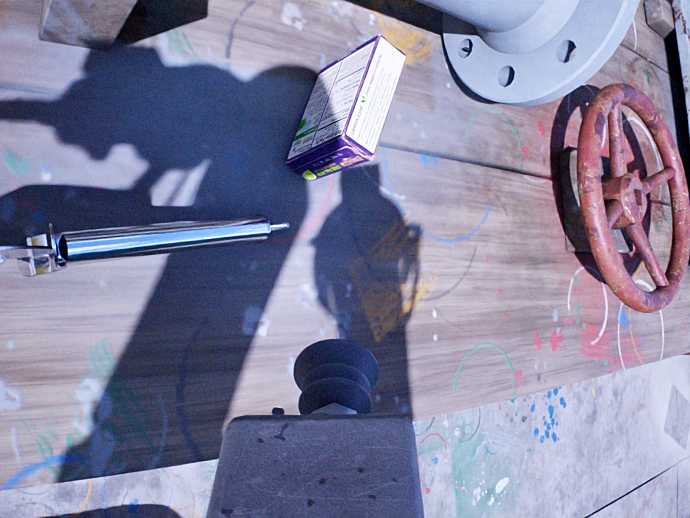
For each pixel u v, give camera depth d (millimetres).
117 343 315
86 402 301
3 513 869
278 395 375
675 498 2384
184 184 349
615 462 2052
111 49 326
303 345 390
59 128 304
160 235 291
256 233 344
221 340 354
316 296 400
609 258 505
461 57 472
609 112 562
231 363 357
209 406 345
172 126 345
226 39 374
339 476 80
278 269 384
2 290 280
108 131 322
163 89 343
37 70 298
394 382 436
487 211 521
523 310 542
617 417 2079
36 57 298
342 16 438
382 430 87
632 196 571
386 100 358
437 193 483
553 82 393
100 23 288
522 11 377
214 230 319
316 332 398
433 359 463
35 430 283
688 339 789
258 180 379
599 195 498
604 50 363
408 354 447
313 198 406
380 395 427
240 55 380
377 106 353
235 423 89
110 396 310
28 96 295
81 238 258
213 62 367
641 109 593
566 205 595
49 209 298
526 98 413
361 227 430
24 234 289
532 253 559
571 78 381
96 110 318
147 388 323
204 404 343
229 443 86
